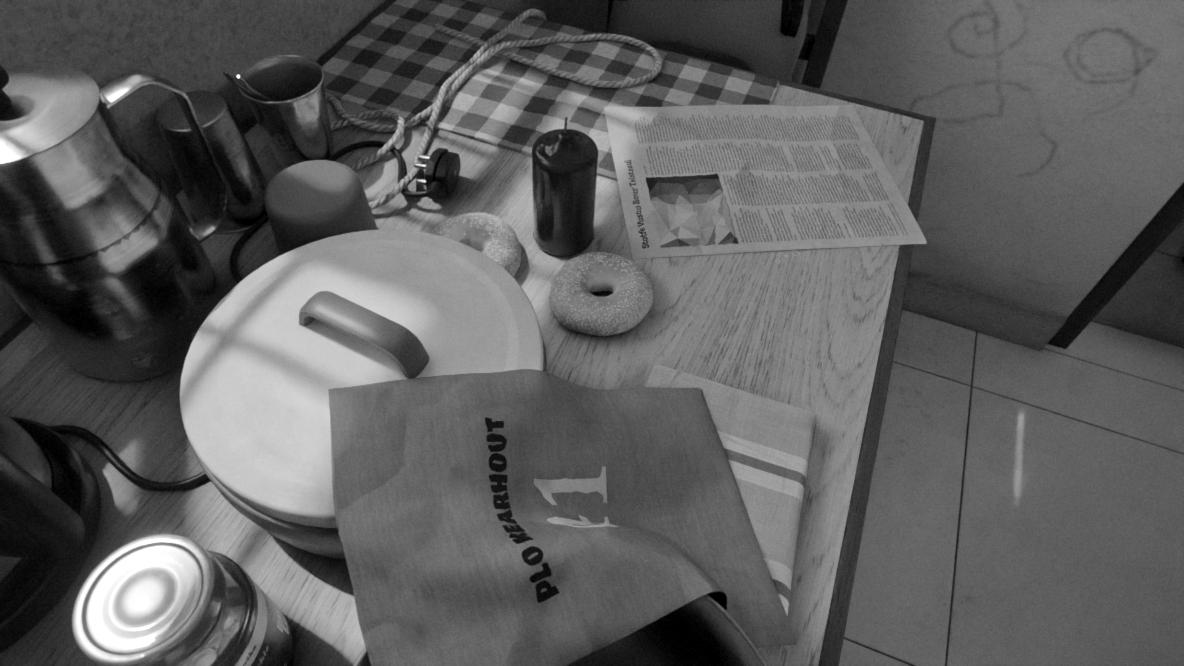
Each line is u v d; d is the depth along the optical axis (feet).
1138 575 4.220
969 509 4.434
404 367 1.495
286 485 1.395
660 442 1.689
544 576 1.321
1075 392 4.991
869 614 4.028
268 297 1.663
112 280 1.624
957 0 3.814
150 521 1.649
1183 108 3.784
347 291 1.658
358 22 2.996
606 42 2.885
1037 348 5.189
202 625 1.146
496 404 1.504
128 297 1.675
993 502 4.468
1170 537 4.370
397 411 1.457
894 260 2.235
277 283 1.694
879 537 4.303
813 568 1.638
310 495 1.387
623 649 1.476
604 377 1.933
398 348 1.482
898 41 4.072
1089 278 4.684
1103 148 4.076
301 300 1.642
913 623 4.007
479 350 1.588
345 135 2.504
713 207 2.330
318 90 2.216
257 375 1.522
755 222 2.308
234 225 2.192
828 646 1.538
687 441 1.705
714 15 3.447
